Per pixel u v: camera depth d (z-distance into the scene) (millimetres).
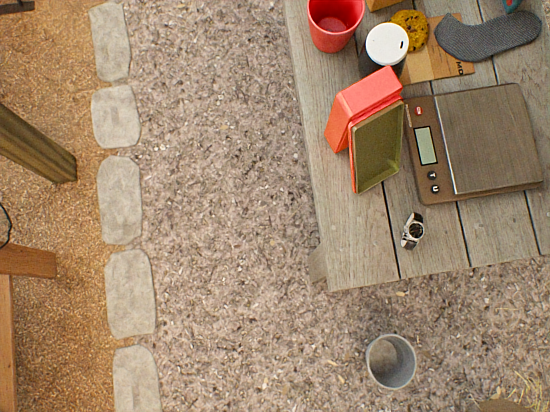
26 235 1772
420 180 889
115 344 1700
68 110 1864
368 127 784
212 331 1710
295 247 1767
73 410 1658
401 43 856
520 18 969
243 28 1933
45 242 1767
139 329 1700
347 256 882
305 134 929
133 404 1654
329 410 1661
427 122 911
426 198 883
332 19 964
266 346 1701
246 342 1703
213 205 1796
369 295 1736
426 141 902
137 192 1795
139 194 1795
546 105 940
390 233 891
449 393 1673
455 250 886
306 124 930
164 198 1801
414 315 1723
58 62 1902
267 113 1865
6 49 1912
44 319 1715
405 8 978
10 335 1473
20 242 1767
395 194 905
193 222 1784
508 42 960
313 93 942
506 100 907
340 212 898
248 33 1929
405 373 1587
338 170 913
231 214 1790
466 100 906
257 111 1867
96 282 1740
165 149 1837
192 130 1851
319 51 959
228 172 1820
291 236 1775
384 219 895
